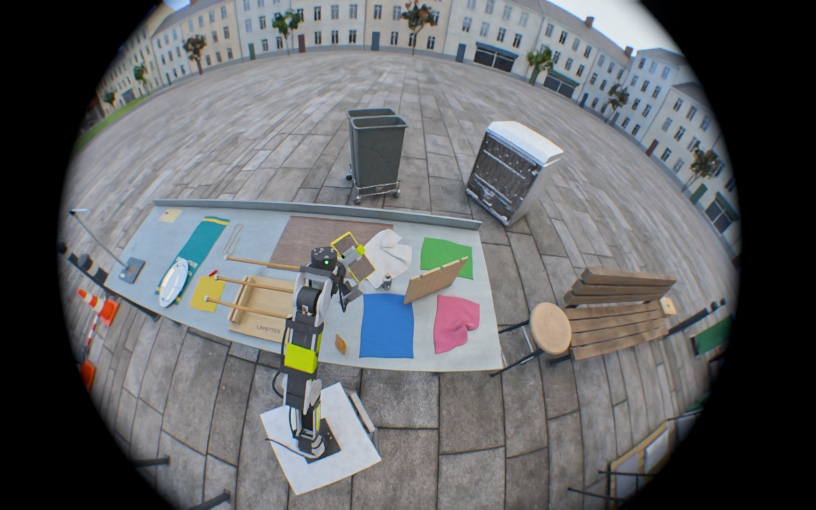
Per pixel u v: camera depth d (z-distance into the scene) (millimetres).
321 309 417
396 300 862
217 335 657
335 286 478
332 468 526
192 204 1046
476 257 1044
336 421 640
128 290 637
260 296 779
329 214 1119
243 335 683
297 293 421
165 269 770
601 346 1095
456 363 727
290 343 411
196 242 901
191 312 683
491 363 732
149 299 653
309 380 399
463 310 859
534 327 999
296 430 479
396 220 1137
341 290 563
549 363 1428
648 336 1128
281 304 774
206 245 900
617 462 754
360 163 1943
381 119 1869
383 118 1867
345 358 701
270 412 613
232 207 1078
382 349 736
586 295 1204
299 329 411
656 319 1241
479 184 2416
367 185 2179
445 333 793
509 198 2155
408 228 1112
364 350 727
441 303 873
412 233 1094
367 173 2059
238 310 688
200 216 1017
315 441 475
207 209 1057
